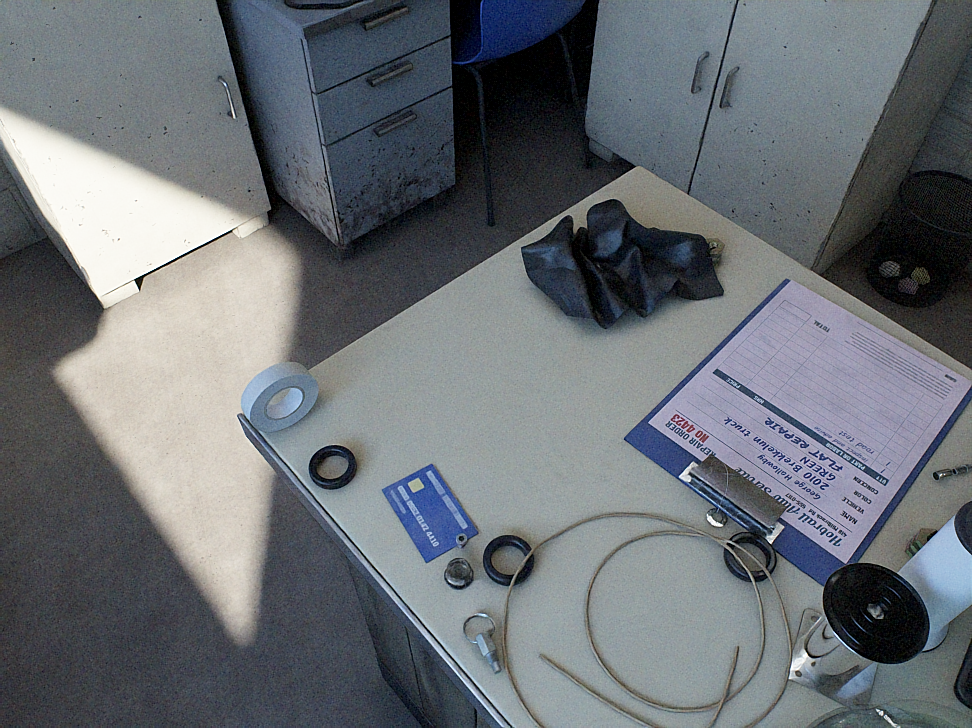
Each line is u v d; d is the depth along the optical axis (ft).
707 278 2.950
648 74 7.139
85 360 6.572
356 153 6.460
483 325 2.814
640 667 2.053
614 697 2.005
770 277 2.978
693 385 2.627
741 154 6.821
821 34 5.692
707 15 6.338
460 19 7.304
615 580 2.206
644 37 6.947
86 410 6.245
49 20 5.151
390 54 6.083
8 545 5.498
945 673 2.043
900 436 2.500
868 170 6.263
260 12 5.794
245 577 5.365
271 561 5.441
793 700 2.001
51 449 6.009
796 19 5.777
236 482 5.838
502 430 2.527
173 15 5.703
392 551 2.258
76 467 5.909
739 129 6.697
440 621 2.129
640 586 2.195
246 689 4.894
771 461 2.439
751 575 2.170
